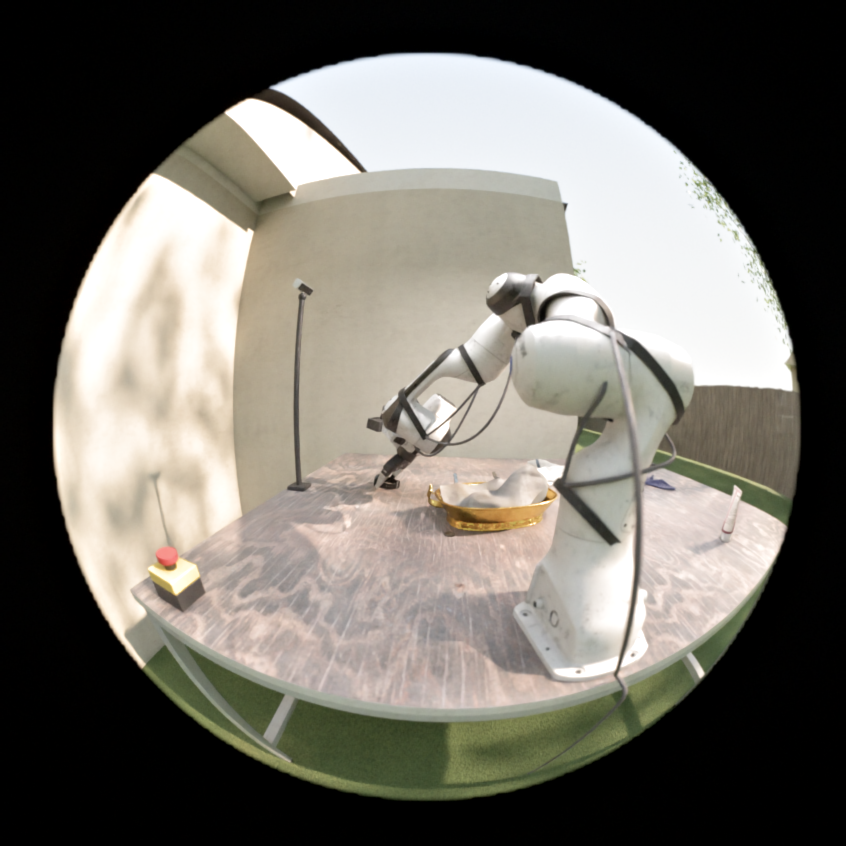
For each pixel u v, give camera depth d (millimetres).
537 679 234
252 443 1669
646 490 879
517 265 1479
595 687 197
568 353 285
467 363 686
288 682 215
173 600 260
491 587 440
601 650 228
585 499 307
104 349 602
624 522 289
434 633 333
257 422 1653
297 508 743
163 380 1033
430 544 598
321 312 1566
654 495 818
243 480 1700
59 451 290
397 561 524
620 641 226
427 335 1550
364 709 224
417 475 1141
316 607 366
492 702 209
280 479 1680
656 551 472
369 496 883
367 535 626
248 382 1632
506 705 203
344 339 1575
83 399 499
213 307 1339
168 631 244
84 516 443
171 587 256
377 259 1518
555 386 297
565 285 426
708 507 627
